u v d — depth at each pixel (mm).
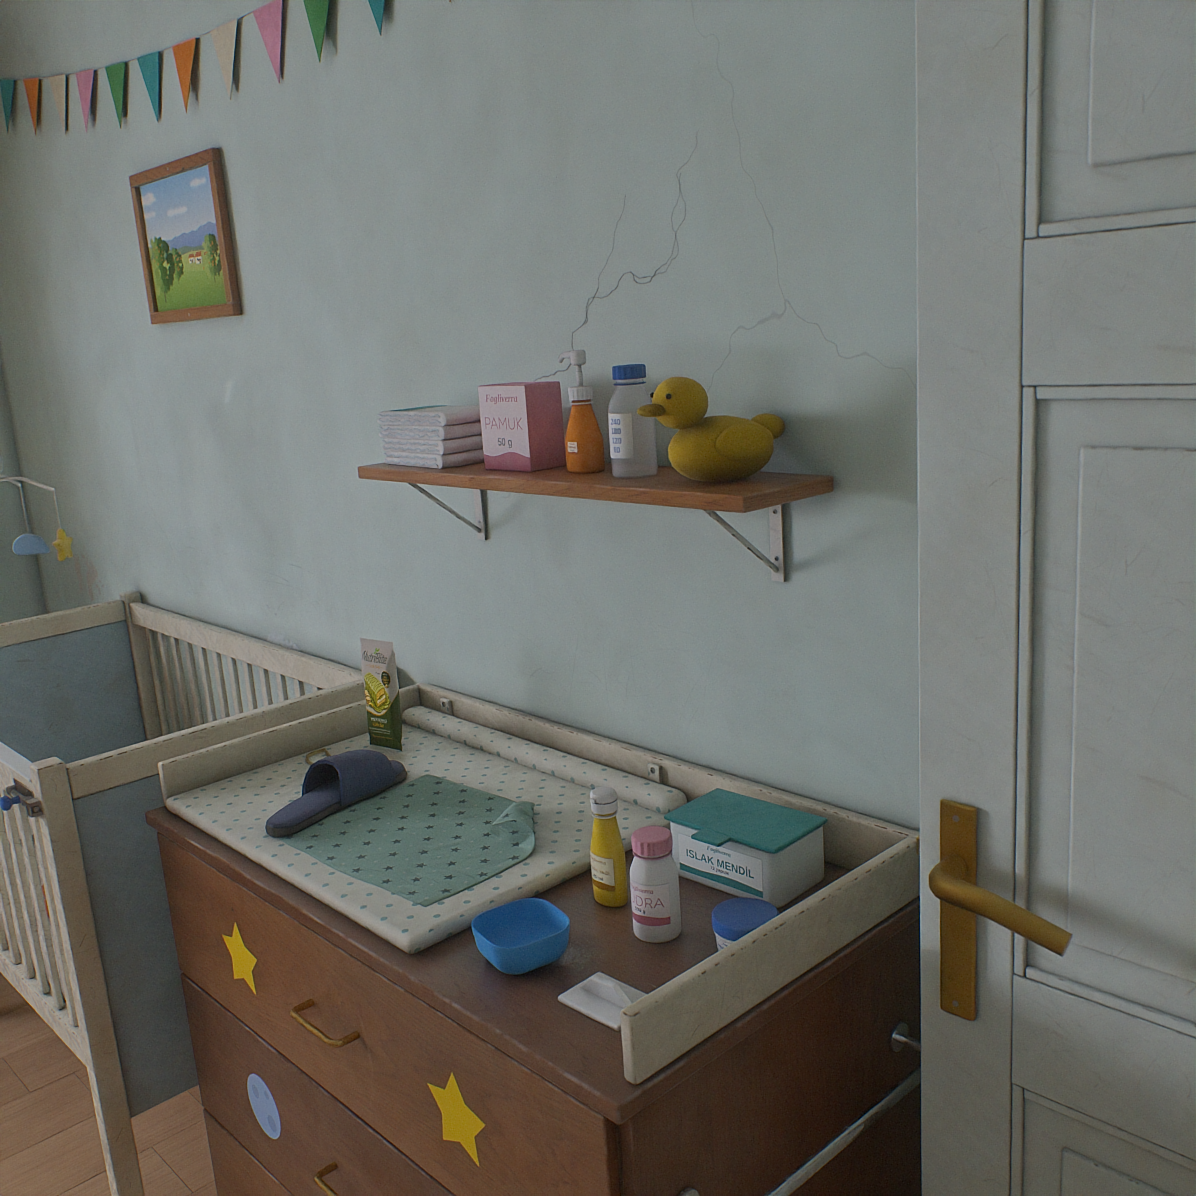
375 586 2245
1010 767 1092
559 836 1600
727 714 1633
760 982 1218
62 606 3615
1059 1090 1129
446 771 1866
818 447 1427
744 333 1473
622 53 1523
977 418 1042
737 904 1328
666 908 1345
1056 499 1014
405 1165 1439
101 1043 1934
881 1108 1287
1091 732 1032
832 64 1305
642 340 1603
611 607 1763
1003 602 1062
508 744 1904
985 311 1016
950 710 1124
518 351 1797
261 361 2387
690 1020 1147
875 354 1342
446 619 2092
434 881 1494
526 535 1876
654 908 1343
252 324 2382
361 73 1940
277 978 1609
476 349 1870
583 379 1704
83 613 3022
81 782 1867
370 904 1446
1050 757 1069
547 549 1845
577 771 1777
